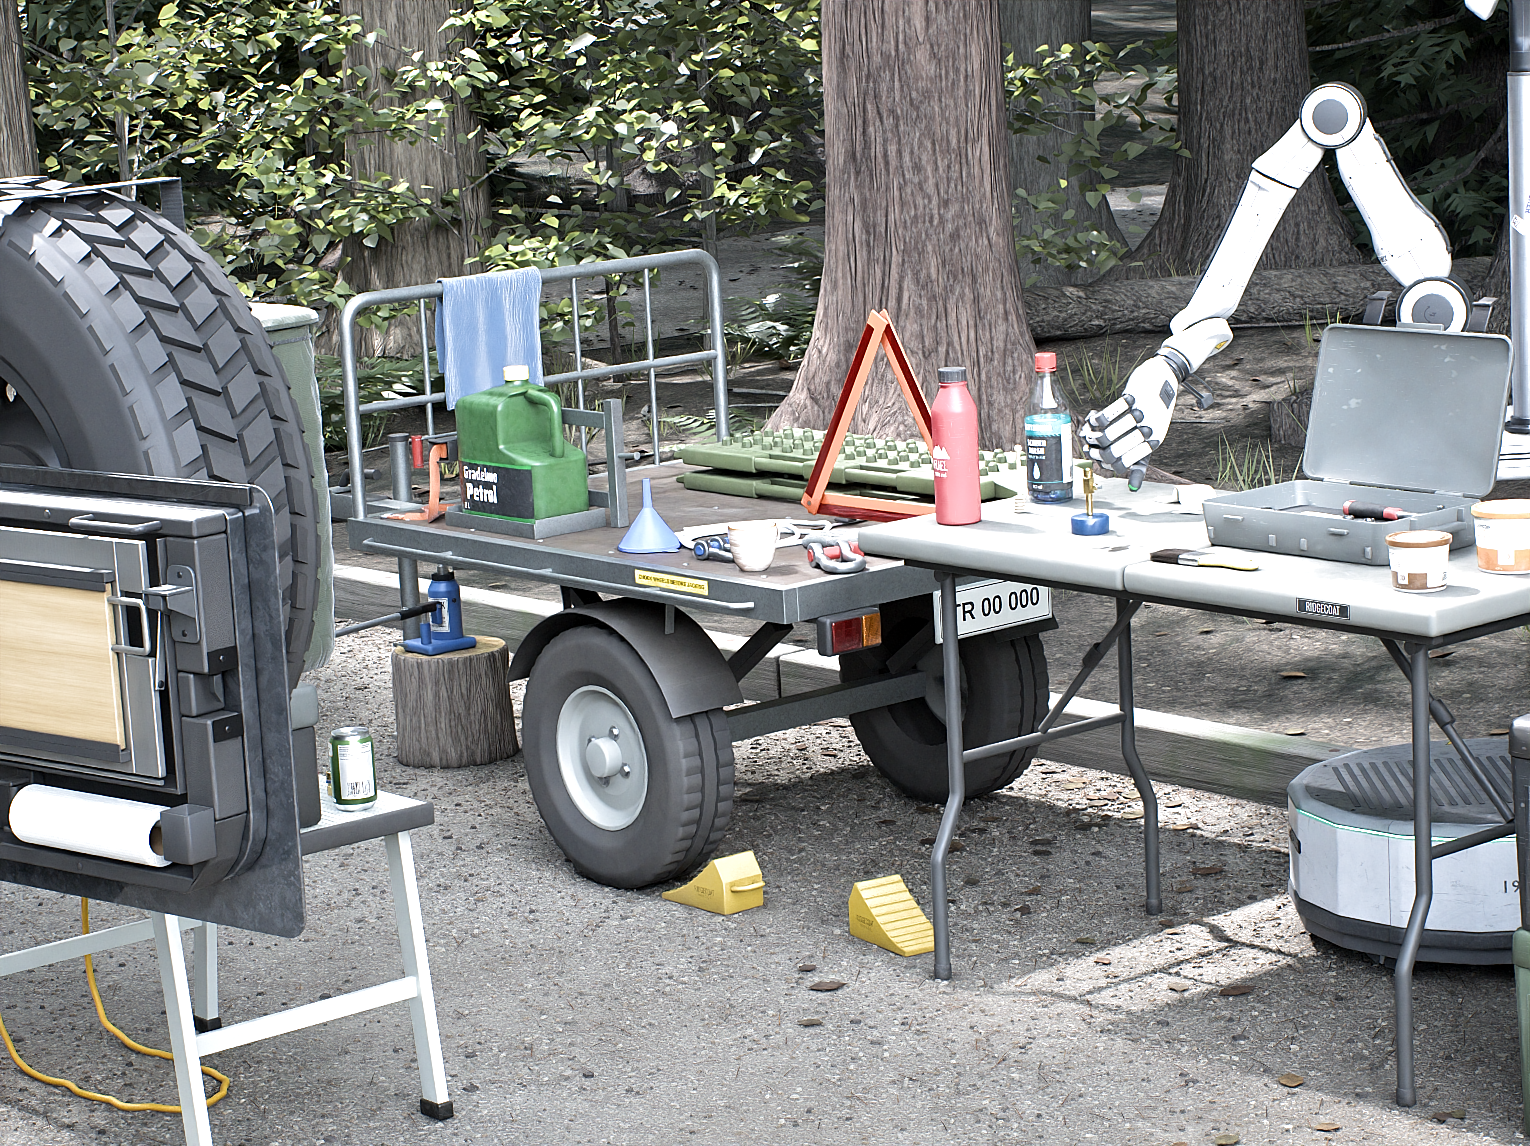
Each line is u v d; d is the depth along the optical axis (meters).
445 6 12.761
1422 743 5.295
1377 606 5.198
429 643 7.790
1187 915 6.400
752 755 7.759
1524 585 5.260
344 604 9.494
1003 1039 5.770
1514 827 5.454
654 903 6.654
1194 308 6.074
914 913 6.336
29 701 4.146
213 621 3.995
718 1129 5.422
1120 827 7.013
